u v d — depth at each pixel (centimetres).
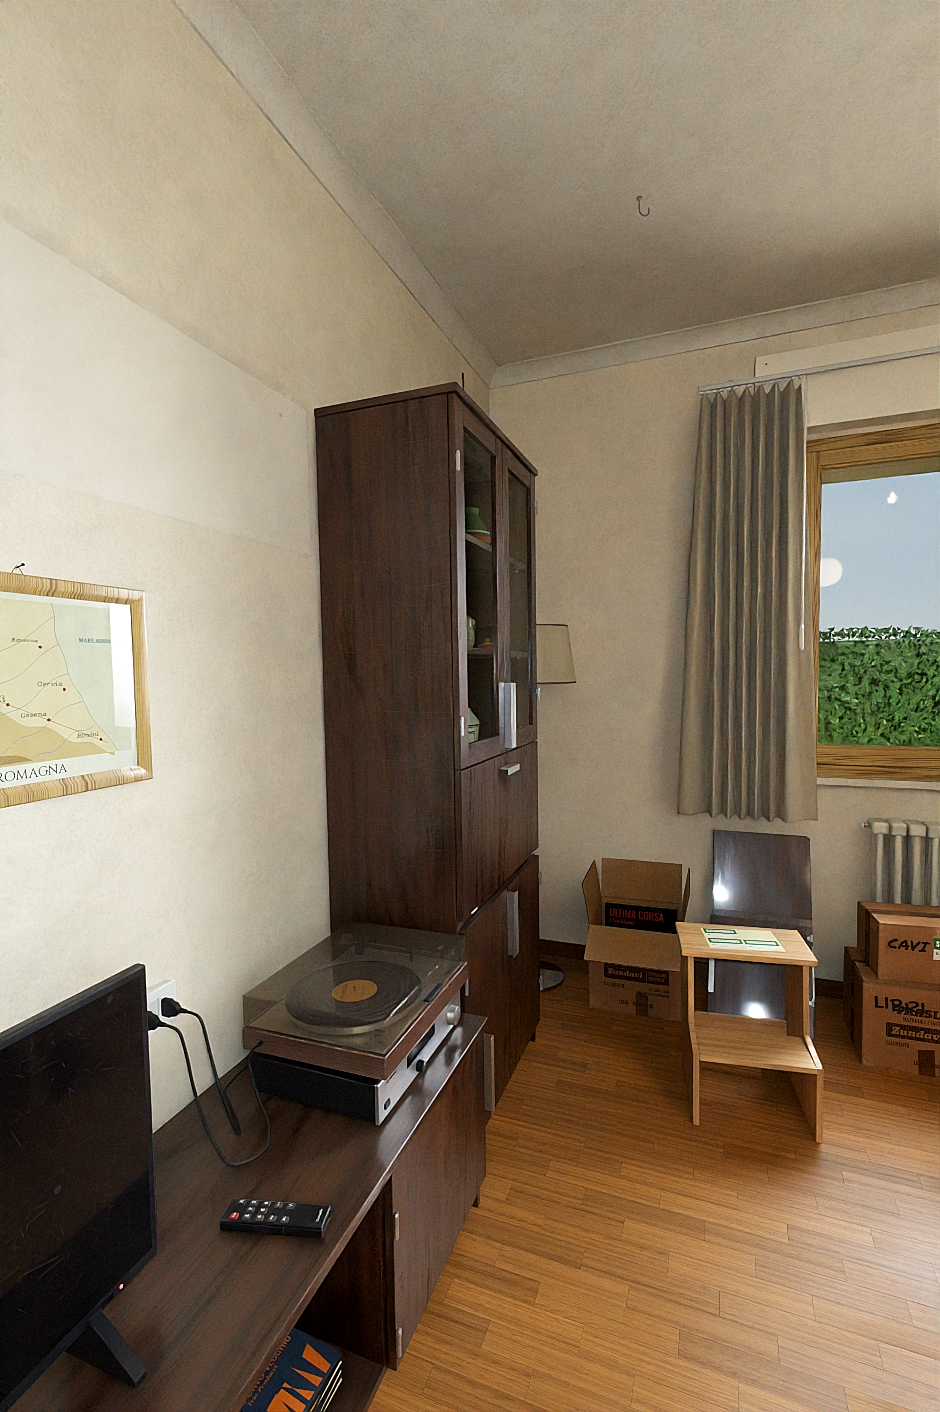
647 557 285.2
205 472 138.4
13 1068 73.9
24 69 102.7
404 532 165.8
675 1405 121.8
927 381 236.5
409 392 162.2
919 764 252.6
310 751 174.5
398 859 172.3
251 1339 86.2
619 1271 148.5
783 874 265.2
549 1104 205.3
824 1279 146.1
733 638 261.1
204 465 138.1
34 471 104.1
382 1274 119.4
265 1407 108.3
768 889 265.6
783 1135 190.5
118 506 118.5
